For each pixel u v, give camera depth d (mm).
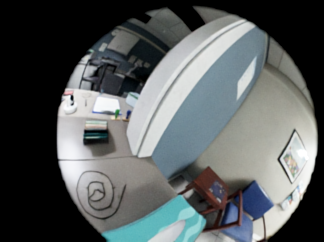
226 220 426
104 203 58
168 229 80
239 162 861
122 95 2093
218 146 1030
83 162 69
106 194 78
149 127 189
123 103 542
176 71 134
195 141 558
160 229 68
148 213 112
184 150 535
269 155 624
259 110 711
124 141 238
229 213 521
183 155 605
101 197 62
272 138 610
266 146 661
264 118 677
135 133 211
